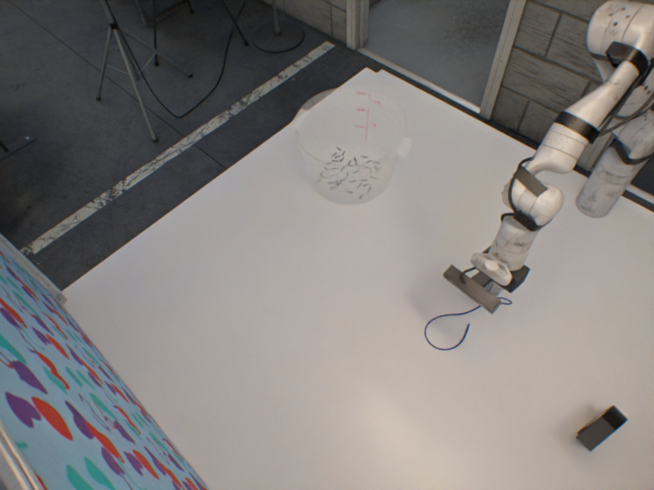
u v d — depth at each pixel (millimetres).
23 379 475
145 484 579
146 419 1027
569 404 1099
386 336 1217
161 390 1176
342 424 1106
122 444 638
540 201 875
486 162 1513
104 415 680
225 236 1419
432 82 2856
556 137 861
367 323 1239
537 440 1062
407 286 1291
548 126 2423
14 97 3025
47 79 3105
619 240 1328
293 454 1077
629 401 1095
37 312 861
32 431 388
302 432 1102
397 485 1030
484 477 1028
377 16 3261
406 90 1722
